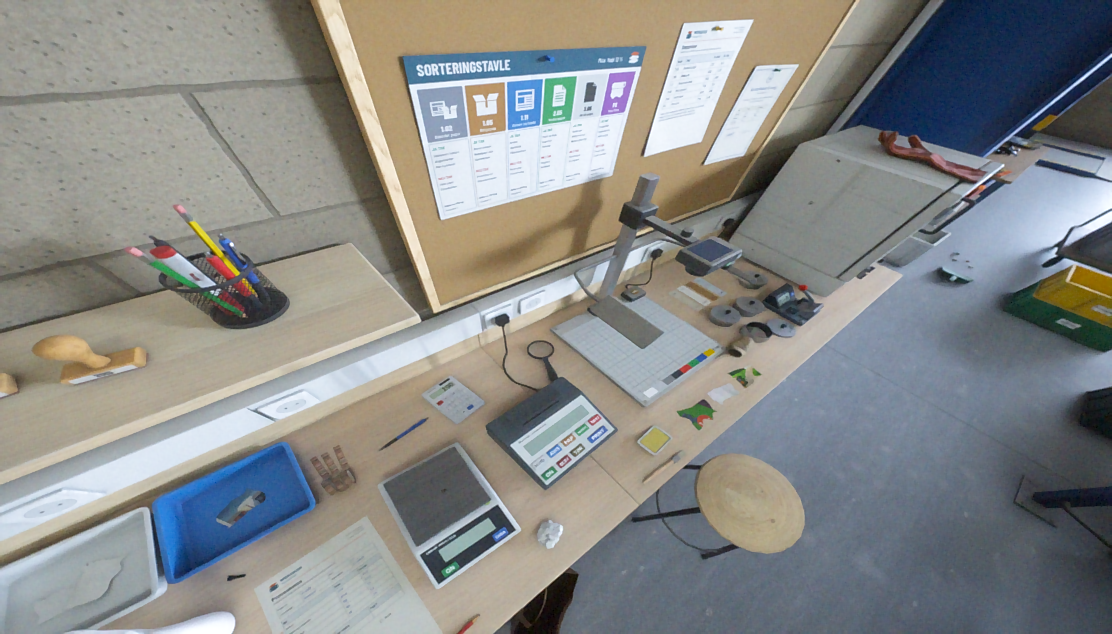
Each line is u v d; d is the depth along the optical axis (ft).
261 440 2.832
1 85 1.010
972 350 8.060
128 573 2.273
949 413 6.790
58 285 1.427
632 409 3.398
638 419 3.328
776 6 2.419
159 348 1.409
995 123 4.458
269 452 2.773
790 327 4.321
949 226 12.348
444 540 2.412
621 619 4.297
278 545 2.444
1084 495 5.180
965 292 9.636
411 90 1.524
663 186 3.408
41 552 2.212
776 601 4.536
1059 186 15.964
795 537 3.454
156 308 1.550
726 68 2.606
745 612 4.434
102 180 1.271
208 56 1.191
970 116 4.571
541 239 2.925
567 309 4.296
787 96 3.452
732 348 3.868
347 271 1.814
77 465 1.987
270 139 1.459
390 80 1.461
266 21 1.205
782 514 3.594
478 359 3.675
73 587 2.206
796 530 3.499
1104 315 8.017
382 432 3.057
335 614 2.217
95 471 1.998
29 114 1.074
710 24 2.203
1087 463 6.259
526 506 2.733
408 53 1.425
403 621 2.218
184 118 1.270
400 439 3.026
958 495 5.682
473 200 2.189
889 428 6.457
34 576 2.230
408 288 2.601
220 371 1.357
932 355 7.852
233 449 2.715
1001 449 6.326
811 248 4.509
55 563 2.281
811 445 6.103
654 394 3.474
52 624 2.087
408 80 1.488
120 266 1.497
